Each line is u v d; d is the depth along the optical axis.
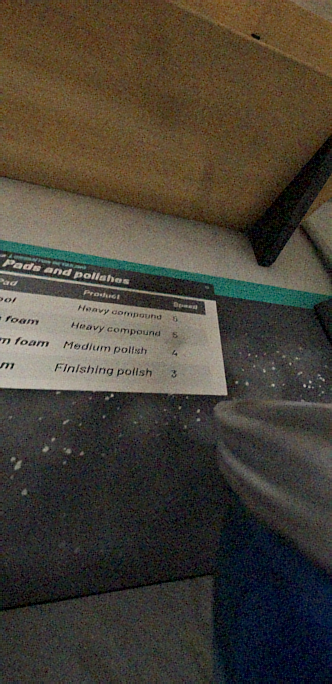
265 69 0.151
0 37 0.142
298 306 0.239
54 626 0.075
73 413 0.123
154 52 0.145
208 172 0.227
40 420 0.118
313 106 0.170
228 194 0.252
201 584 0.093
